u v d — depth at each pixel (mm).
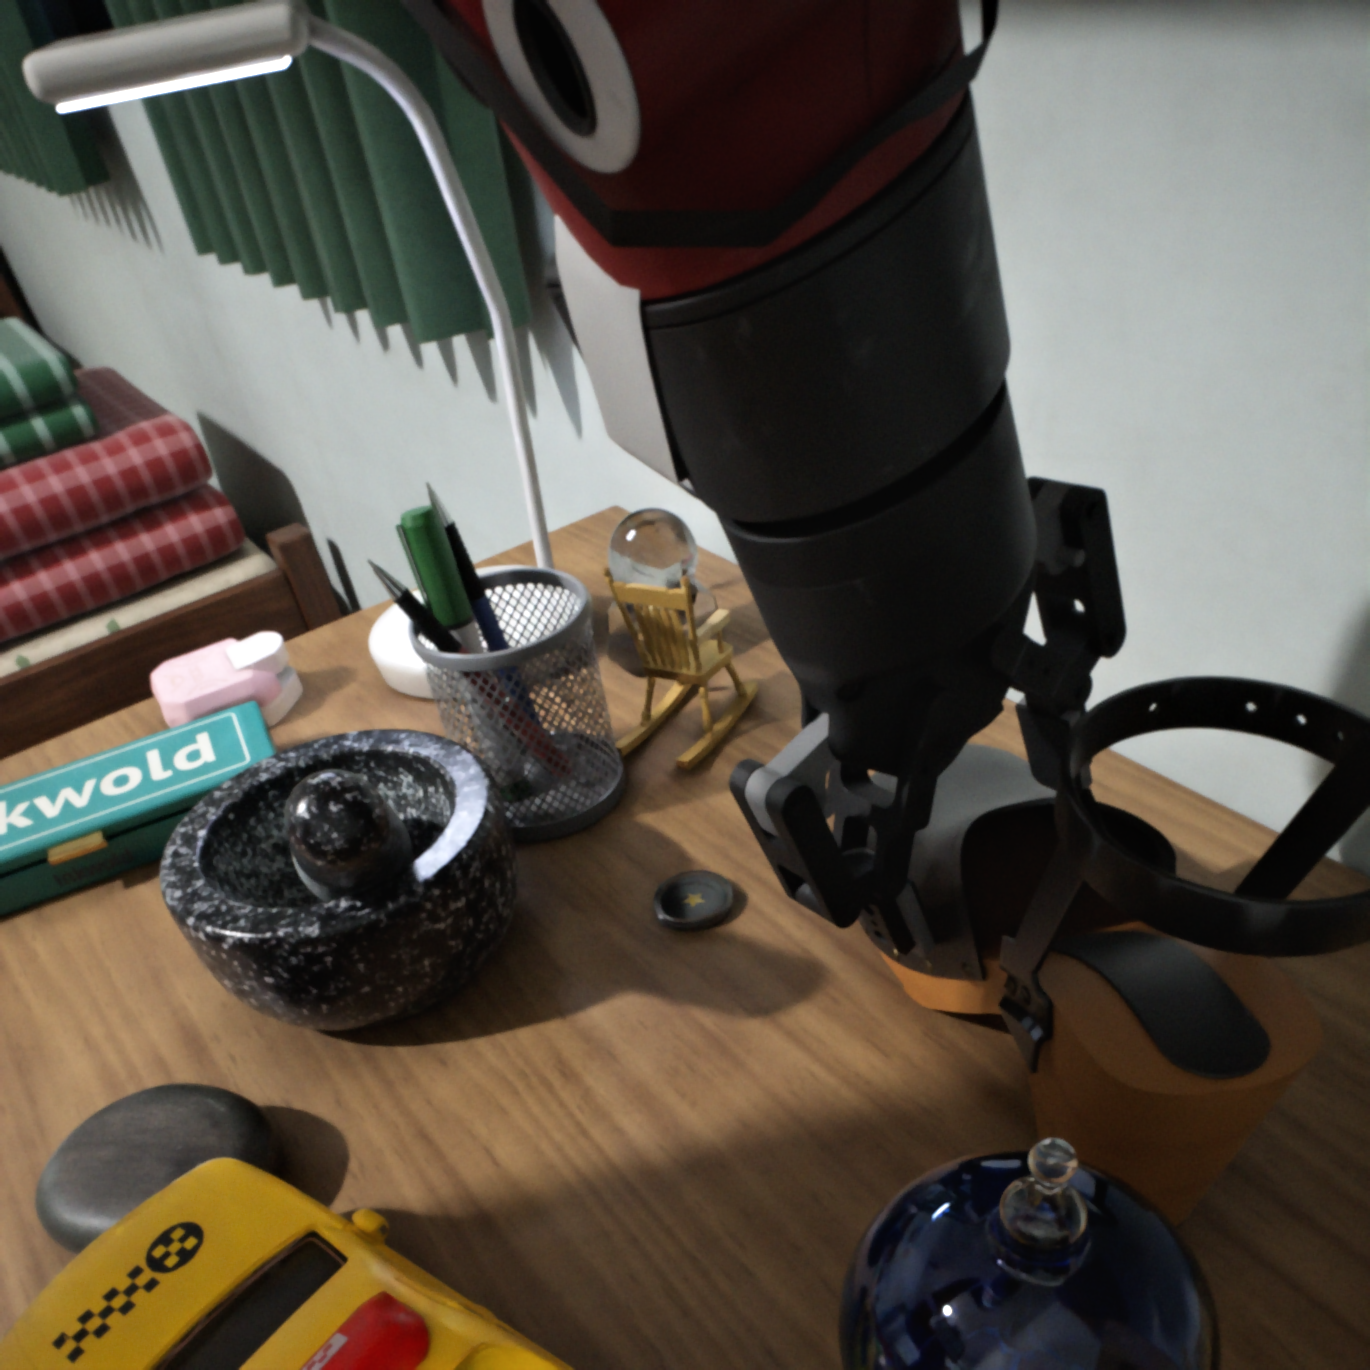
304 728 639
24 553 1415
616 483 811
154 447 1397
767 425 232
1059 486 322
